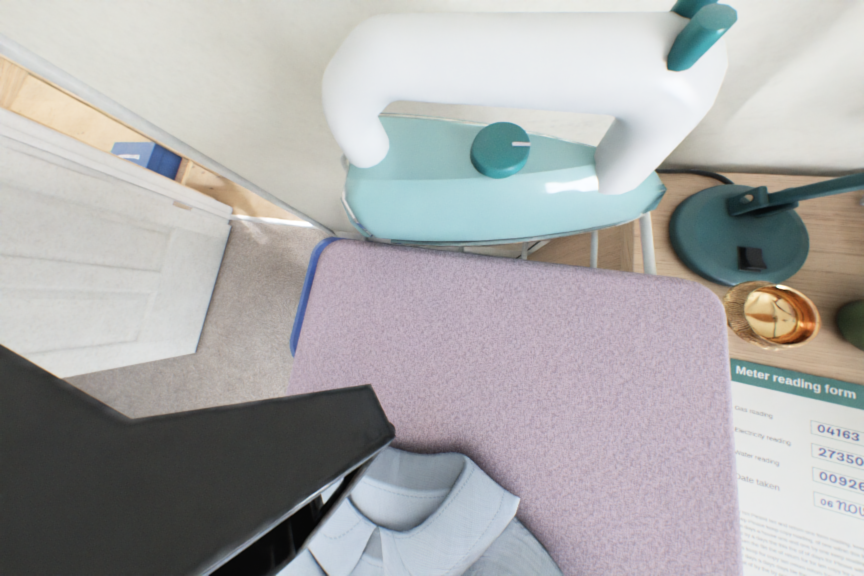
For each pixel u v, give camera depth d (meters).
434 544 0.139
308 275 0.882
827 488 0.229
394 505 0.156
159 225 1.006
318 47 0.240
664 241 0.295
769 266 0.255
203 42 0.254
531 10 0.185
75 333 0.804
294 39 0.236
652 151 0.103
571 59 0.076
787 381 0.248
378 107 0.108
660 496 0.141
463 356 0.174
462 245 0.203
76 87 0.341
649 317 0.160
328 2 0.200
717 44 0.072
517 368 0.167
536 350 0.167
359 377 0.182
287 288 1.185
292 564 0.153
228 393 1.122
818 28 0.170
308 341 0.194
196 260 1.153
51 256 0.745
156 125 0.430
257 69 0.277
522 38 0.076
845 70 0.192
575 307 0.169
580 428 0.154
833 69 0.192
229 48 0.256
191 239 1.123
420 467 0.157
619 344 0.160
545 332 0.168
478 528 0.138
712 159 0.306
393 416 0.173
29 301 0.710
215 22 0.231
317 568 0.151
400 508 0.155
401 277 0.193
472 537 0.138
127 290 0.922
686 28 0.066
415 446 0.167
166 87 0.330
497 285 0.180
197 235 1.147
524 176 0.136
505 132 0.135
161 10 0.228
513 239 0.197
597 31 0.073
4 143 0.664
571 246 0.497
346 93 0.101
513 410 0.162
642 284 0.165
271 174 0.563
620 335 0.161
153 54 0.279
